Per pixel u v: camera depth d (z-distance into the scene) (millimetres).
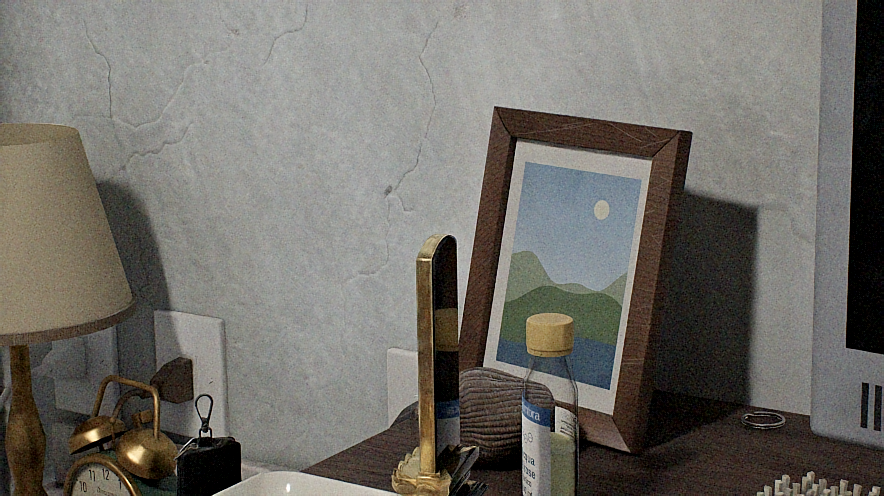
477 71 1369
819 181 1021
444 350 964
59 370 1619
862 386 1025
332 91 1447
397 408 1465
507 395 1166
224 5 1490
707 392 1317
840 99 1003
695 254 1301
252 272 1530
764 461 1182
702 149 1281
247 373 1555
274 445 1554
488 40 1359
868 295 1013
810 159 1239
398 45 1404
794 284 1263
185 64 1526
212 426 1579
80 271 1434
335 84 1444
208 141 1529
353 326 1482
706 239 1293
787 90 1238
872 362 1019
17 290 1407
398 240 1441
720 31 1256
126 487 1382
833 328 1031
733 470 1166
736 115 1262
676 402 1304
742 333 1292
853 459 1183
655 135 1192
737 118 1262
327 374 1507
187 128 1539
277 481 1113
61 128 1506
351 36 1426
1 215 1406
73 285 1428
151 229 1584
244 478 1550
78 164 1451
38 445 1510
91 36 1579
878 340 1014
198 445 1334
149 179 1574
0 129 1518
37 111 1633
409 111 1410
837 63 1000
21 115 1645
